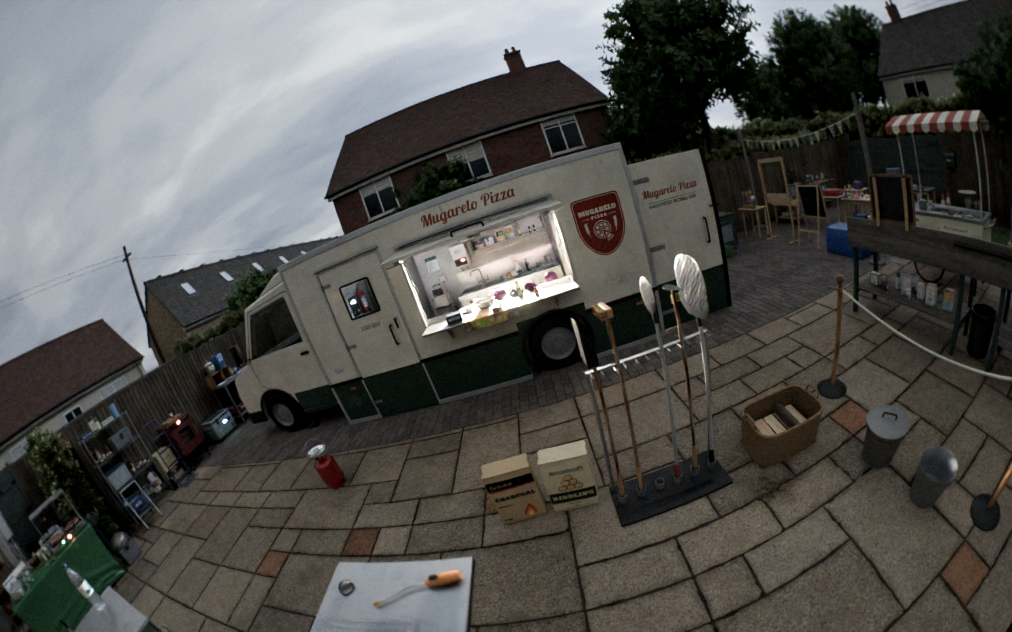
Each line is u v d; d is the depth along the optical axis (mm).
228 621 1303
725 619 885
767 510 1316
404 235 3565
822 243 4301
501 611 1397
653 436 2370
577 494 1942
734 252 5650
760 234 5825
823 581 732
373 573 954
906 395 1204
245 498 2980
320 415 4859
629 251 3546
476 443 3108
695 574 1206
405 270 3688
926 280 1853
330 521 2451
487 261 5821
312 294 3771
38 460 1412
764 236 5878
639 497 1859
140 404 3577
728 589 1027
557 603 1360
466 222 3488
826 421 1583
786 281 3715
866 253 3103
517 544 1855
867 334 1989
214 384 5242
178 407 4408
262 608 1487
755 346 2813
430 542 2047
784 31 9346
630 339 3819
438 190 9636
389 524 2309
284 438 4377
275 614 1447
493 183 3393
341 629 711
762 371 2440
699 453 1974
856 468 1127
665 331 3896
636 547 1535
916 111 4152
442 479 2723
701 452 1976
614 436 2555
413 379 4026
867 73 9958
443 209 3483
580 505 1975
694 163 3303
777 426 1661
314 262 3665
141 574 1558
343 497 2766
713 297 3726
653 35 6682
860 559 672
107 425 2778
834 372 1736
